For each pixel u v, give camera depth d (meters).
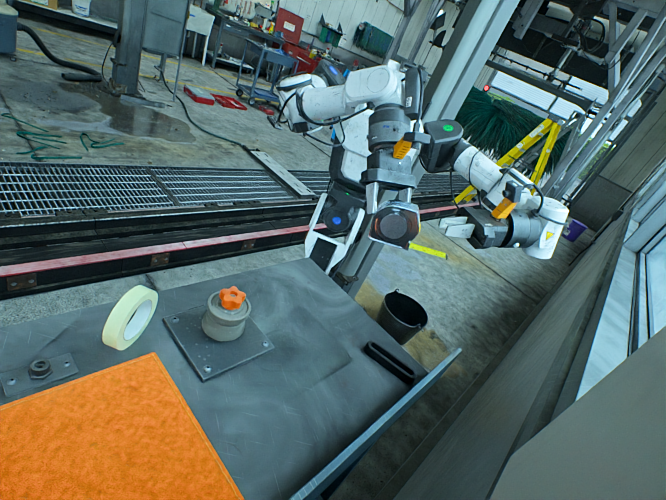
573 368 0.525
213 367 0.687
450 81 1.666
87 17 5.259
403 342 2.378
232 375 0.703
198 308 0.789
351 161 1.158
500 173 1.058
